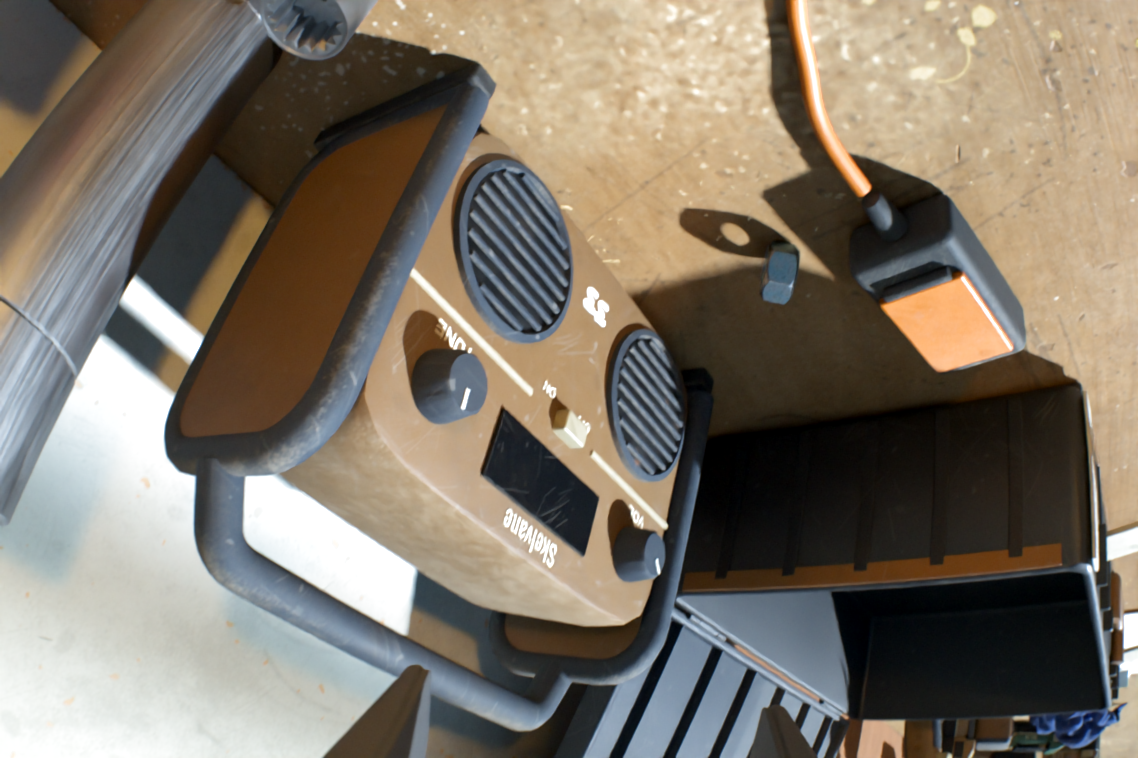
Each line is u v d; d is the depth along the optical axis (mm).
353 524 424
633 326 503
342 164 418
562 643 508
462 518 365
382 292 321
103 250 303
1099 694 673
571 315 448
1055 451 451
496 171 402
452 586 475
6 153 380
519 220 411
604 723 574
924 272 392
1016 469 463
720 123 393
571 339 446
